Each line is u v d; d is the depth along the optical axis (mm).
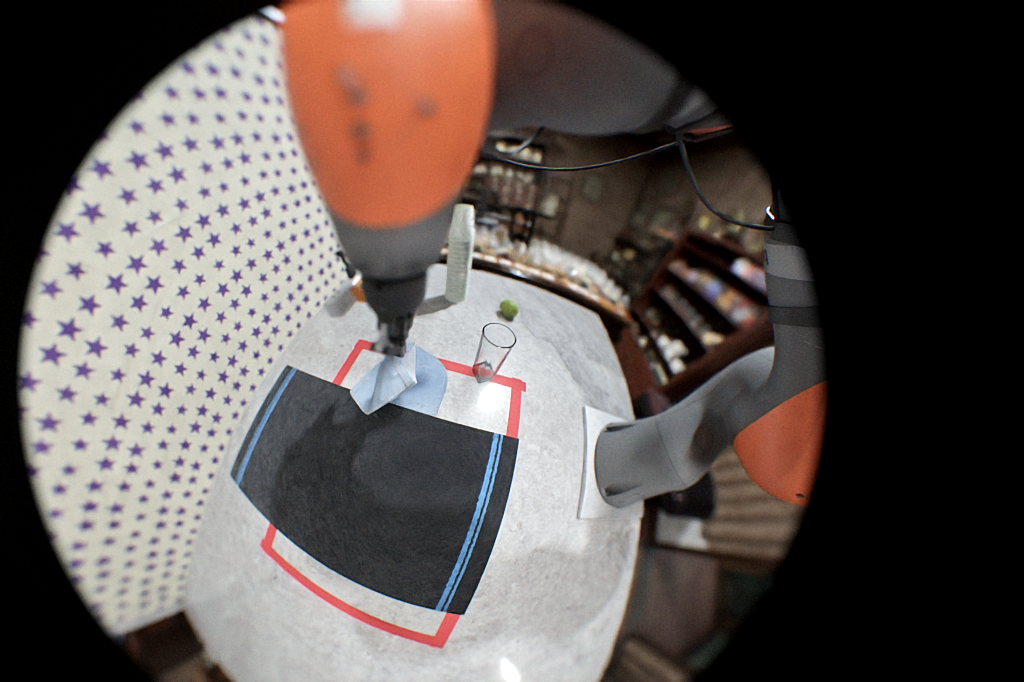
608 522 187
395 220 79
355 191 56
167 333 119
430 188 61
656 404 629
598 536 177
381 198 62
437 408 379
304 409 383
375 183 52
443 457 323
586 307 815
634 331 1074
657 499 353
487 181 1447
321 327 548
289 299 459
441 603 158
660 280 616
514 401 381
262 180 152
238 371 344
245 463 295
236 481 263
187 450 181
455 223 350
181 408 173
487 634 103
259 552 179
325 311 600
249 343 363
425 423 361
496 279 690
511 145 876
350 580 185
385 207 68
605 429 290
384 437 348
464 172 58
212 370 257
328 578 180
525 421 354
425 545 232
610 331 823
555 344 475
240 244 213
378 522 257
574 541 190
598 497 220
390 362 308
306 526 238
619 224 996
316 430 355
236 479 266
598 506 208
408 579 192
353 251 103
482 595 163
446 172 52
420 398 392
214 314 227
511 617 120
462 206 302
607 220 1087
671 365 570
